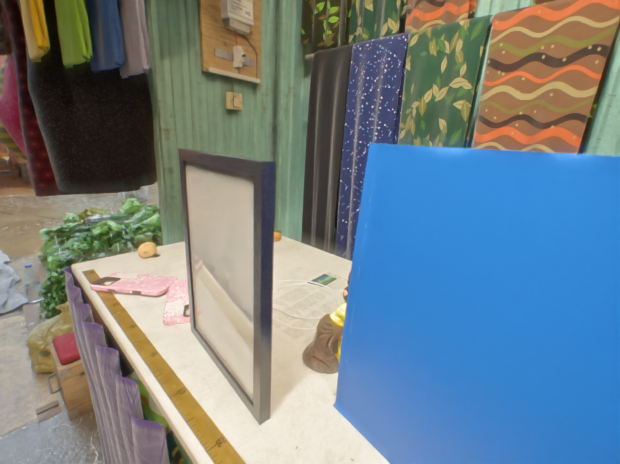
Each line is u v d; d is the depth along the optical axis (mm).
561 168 199
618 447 182
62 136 1012
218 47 1228
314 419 368
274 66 1516
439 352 265
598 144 773
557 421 203
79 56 857
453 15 841
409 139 869
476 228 237
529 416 215
